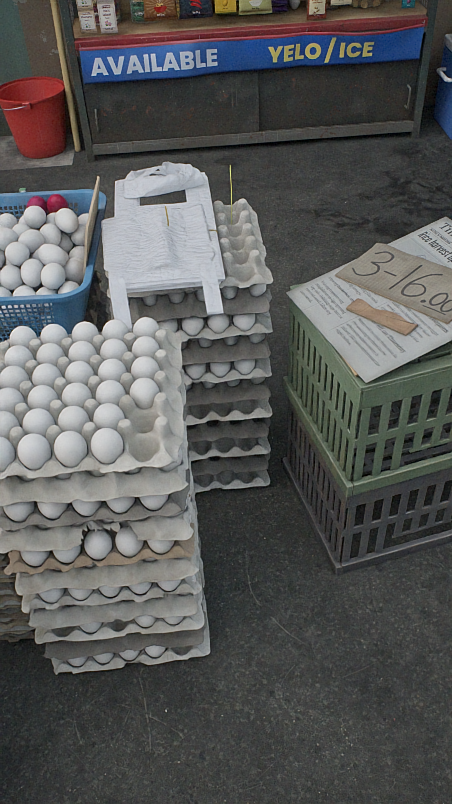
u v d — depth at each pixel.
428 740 1.205
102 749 1.215
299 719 1.239
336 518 1.377
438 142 2.937
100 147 2.890
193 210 1.324
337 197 2.625
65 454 0.918
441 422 1.225
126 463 0.933
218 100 2.808
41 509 0.998
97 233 1.385
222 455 1.529
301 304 1.261
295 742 1.211
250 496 1.607
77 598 1.152
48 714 1.263
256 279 1.235
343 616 1.380
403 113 2.923
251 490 1.620
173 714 1.254
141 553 1.083
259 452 1.532
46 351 1.056
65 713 1.263
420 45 2.711
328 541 1.468
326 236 2.425
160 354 1.050
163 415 0.988
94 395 1.021
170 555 1.086
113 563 1.082
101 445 0.917
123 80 2.697
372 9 2.764
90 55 2.634
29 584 1.125
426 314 1.164
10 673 1.322
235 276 1.265
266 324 1.337
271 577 1.451
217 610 1.401
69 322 1.304
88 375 1.028
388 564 1.462
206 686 1.289
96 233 1.385
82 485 0.974
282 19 2.714
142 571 1.129
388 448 1.353
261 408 1.462
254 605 1.405
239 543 1.515
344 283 1.271
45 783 1.179
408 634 1.347
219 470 1.576
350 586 1.428
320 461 1.393
